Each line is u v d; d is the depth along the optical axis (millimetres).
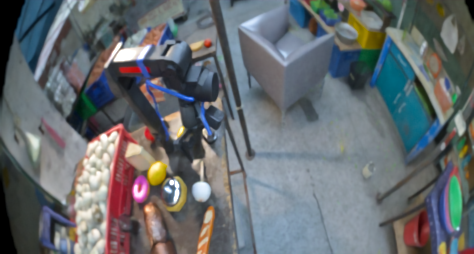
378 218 1089
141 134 780
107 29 3895
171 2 2877
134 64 310
